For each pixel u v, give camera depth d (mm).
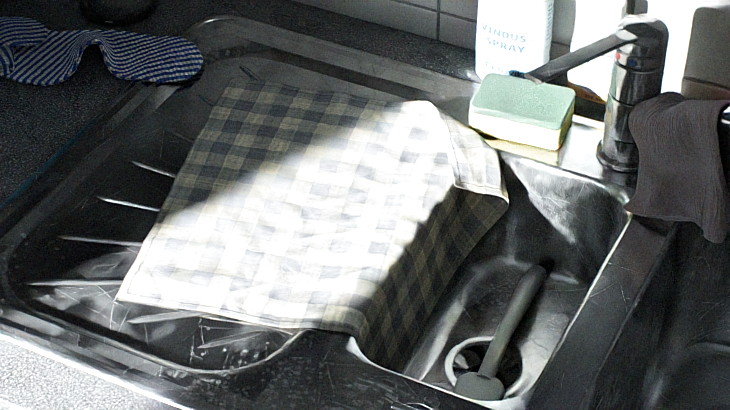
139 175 1395
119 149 1425
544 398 1171
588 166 1393
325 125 1448
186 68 1510
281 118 1458
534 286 1403
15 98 1480
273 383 1184
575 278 1443
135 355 1207
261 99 1482
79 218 1348
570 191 1396
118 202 1364
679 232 1341
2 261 1300
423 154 1412
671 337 1425
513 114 1401
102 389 1182
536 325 1406
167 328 1241
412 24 1563
